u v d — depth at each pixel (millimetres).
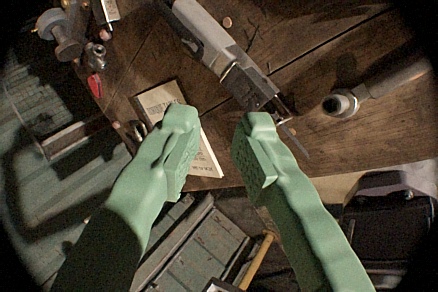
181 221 1261
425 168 343
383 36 162
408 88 171
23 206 1374
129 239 55
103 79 511
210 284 575
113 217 59
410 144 194
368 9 158
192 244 2025
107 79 498
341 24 179
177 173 77
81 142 1786
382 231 333
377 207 390
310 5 185
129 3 317
